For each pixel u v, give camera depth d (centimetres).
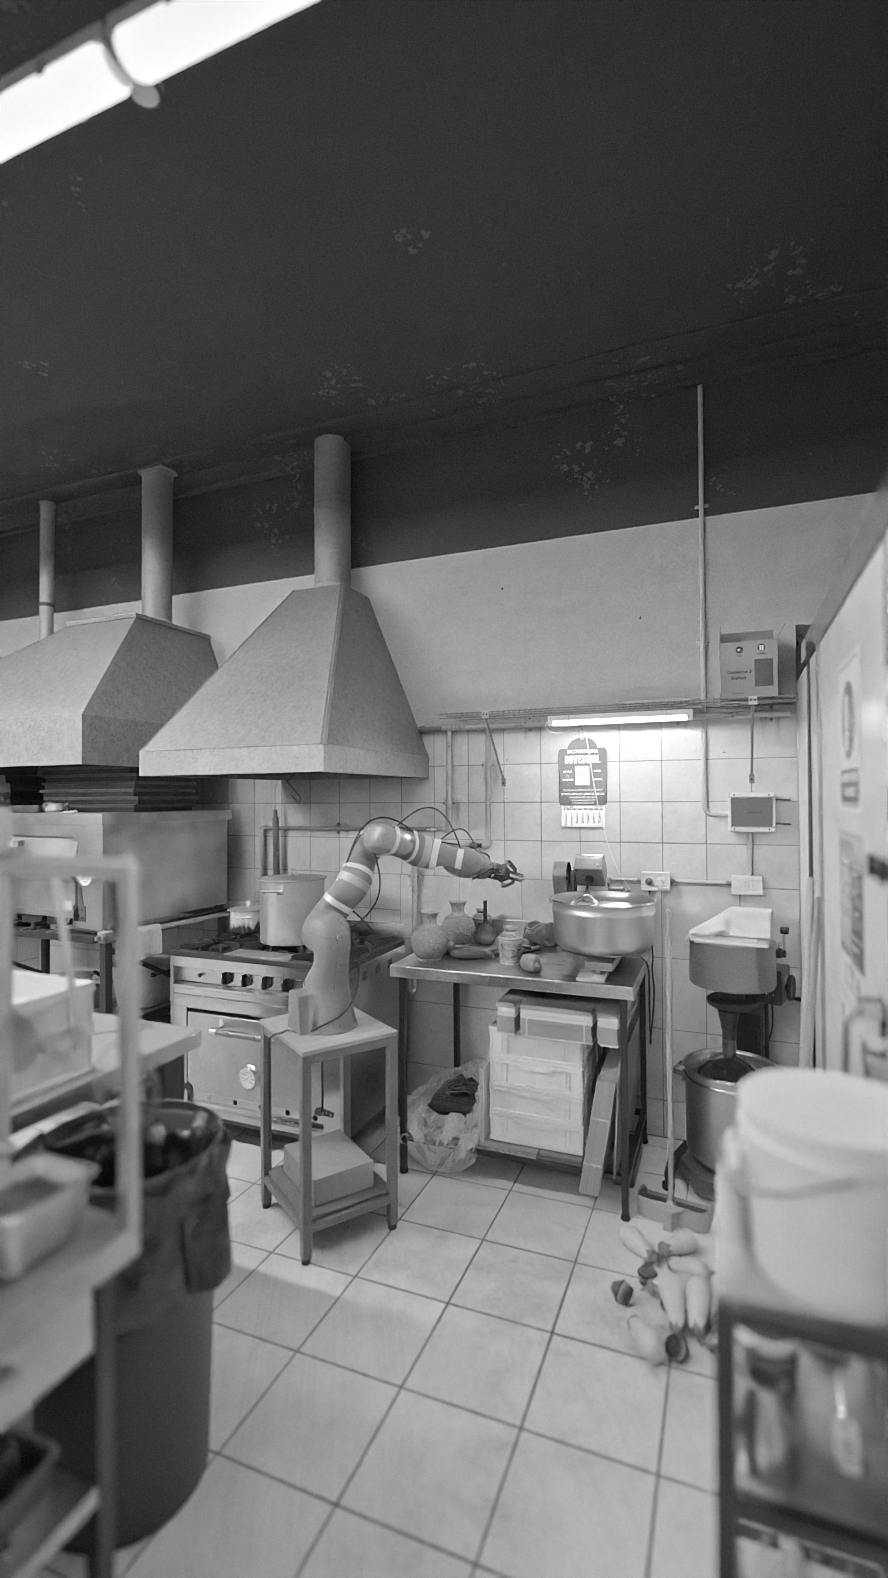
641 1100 322.7
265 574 418.7
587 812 342.6
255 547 421.8
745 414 319.4
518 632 358.7
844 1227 94.3
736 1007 277.2
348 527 381.2
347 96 193.5
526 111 198.2
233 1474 164.6
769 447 315.4
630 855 335.5
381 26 175.7
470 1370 194.6
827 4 171.0
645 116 199.8
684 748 326.9
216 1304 220.7
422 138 206.2
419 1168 301.8
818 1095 109.4
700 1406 182.3
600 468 344.0
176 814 364.1
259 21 140.1
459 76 188.3
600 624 343.0
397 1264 239.5
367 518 393.0
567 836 347.2
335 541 375.0
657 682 332.4
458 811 369.2
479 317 284.4
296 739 284.9
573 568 348.4
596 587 344.0
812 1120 101.0
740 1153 124.4
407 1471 165.2
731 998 282.5
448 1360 198.2
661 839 330.2
